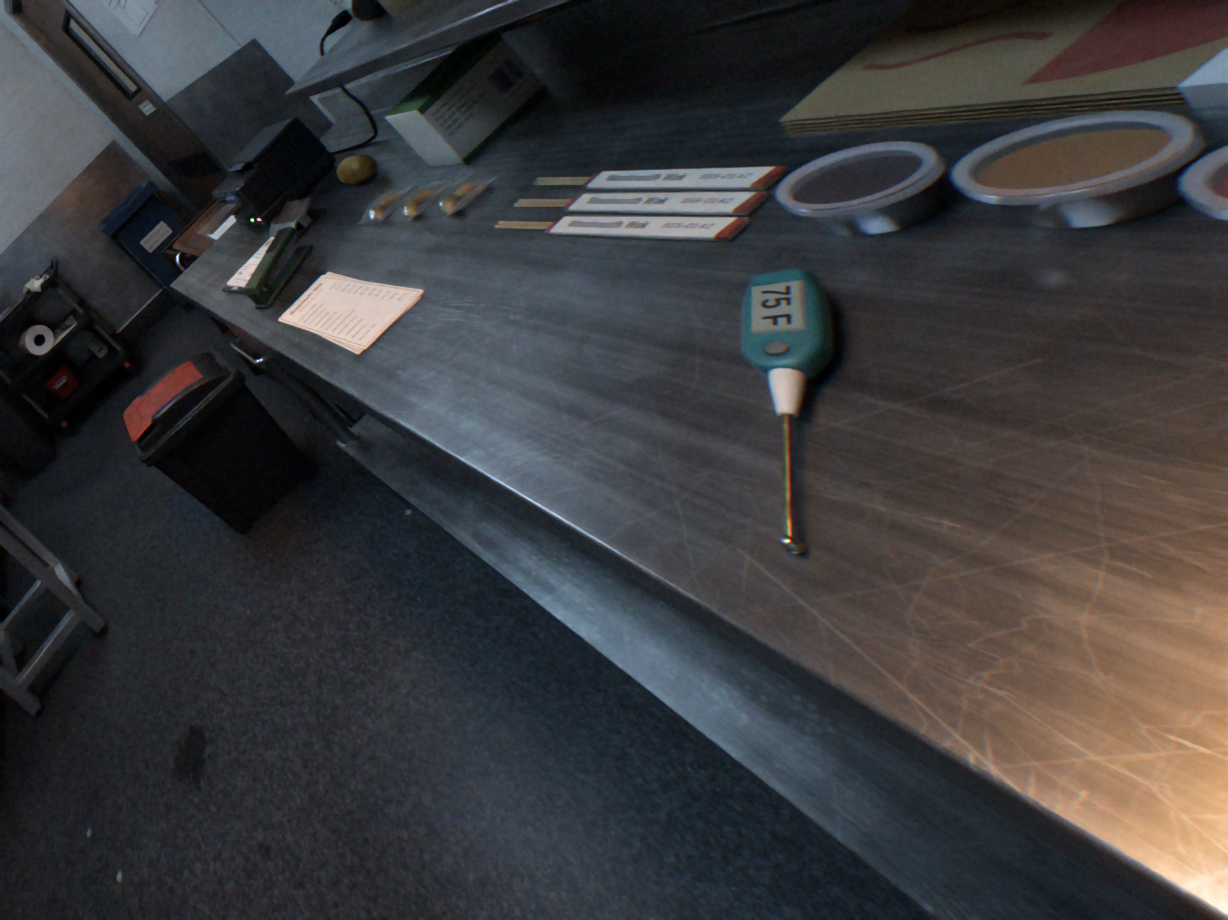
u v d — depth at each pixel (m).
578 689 0.954
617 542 0.346
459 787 0.975
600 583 0.841
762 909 0.687
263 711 1.334
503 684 1.034
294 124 1.158
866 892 0.647
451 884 0.898
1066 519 0.237
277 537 1.694
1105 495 0.234
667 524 0.334
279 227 1.092
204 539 1.931
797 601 0.275
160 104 2.427
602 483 0.376
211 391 1.719
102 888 1.311
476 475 0.457
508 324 0.532
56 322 3.930
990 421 0.271
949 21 0.412
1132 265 0.274
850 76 0.439
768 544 0.297
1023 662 0.221
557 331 0.486
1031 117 0.346
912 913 0.620
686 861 0.752
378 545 1.426
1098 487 0.237
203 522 2.000
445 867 0.917
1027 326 0.285
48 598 2.392
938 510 0.263
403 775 1.046
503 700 1.017
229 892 1.116
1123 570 0.219
